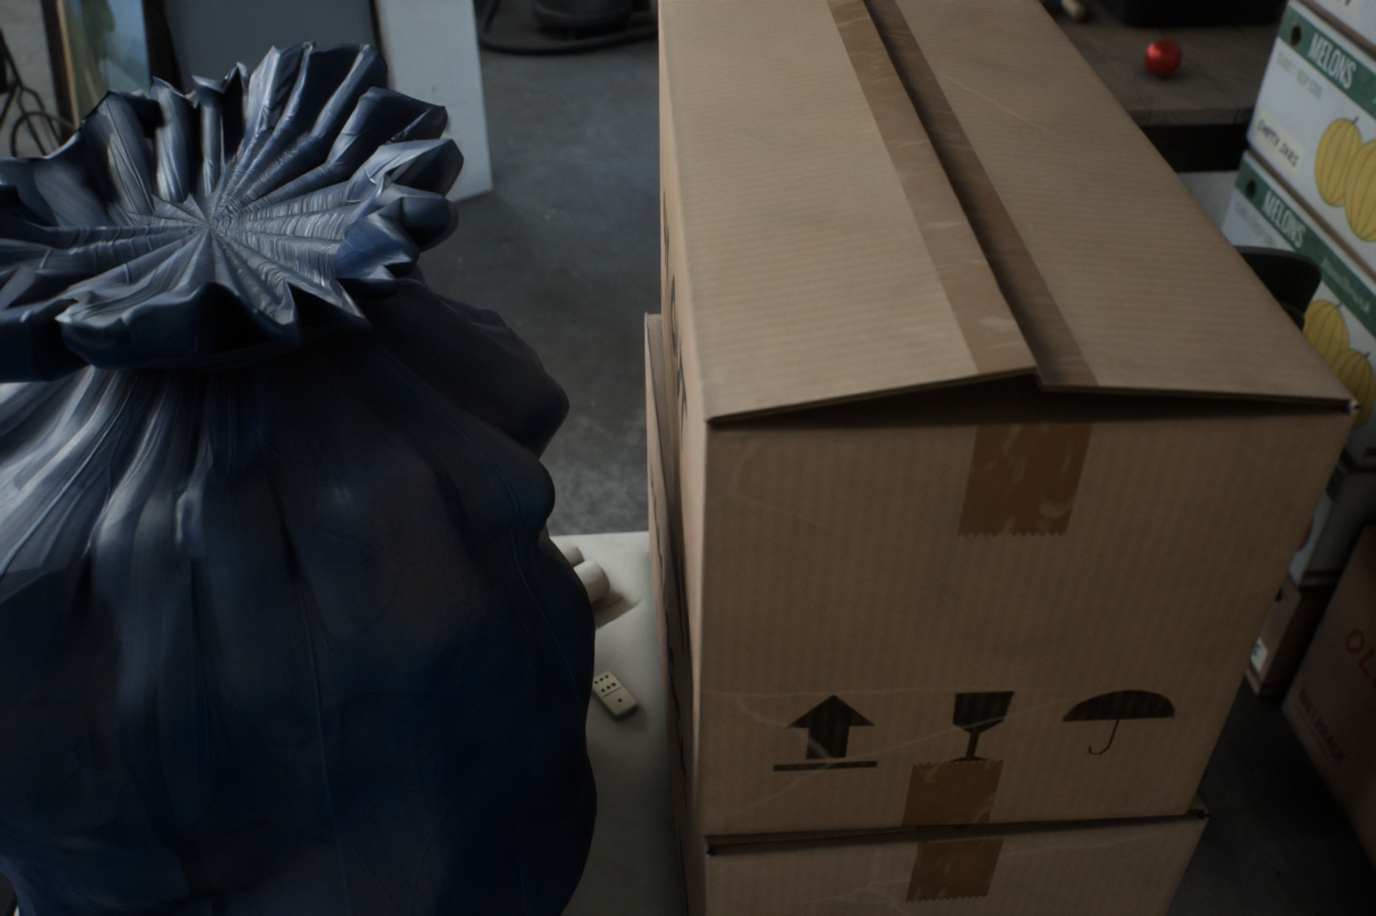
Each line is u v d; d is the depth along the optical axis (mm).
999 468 515
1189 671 604
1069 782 655
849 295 549
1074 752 639
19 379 571
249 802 615
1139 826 683
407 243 684
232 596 580
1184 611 576
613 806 1019
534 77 4011
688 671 712
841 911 711
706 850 663
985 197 621
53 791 569
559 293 2981
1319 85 1757
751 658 580
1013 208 615
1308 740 1928
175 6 2654
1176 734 634
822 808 657
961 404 512
